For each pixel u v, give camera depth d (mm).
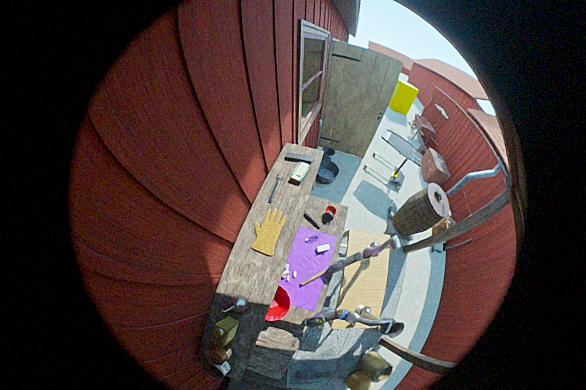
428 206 1197
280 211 646
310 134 1604
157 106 126
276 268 538
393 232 1840
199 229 351
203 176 322
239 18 122
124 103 55
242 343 364
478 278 577
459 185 880
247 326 411
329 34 748
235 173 456
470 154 1267
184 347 210
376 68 1124
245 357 324
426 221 1268
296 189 706
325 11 401
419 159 1769
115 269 74
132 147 107
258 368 653
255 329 407
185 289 297
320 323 720
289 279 994
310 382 817
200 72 165
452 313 743
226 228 493
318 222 1186
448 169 2065
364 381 553
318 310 879
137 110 89
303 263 1054
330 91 1686
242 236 594
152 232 189
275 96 527
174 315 225
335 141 2503
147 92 89
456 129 1622
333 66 1319
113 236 87
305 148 838
